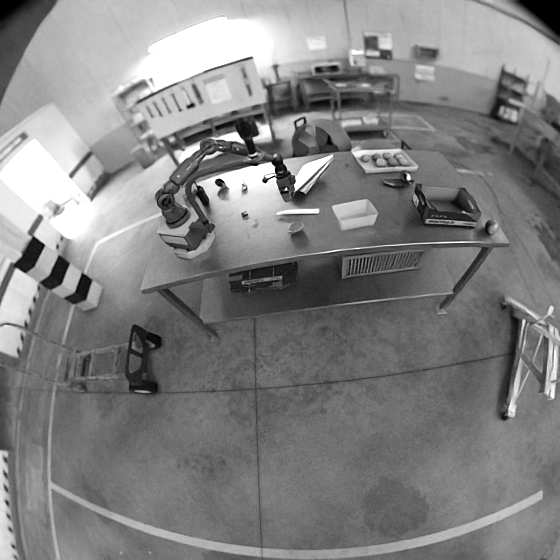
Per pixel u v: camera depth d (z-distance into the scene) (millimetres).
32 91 1665
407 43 1839
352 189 1072
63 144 3000
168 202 875
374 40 1981
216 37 2094
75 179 3627
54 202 4660
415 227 906
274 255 1012
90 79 2170
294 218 1072
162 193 837
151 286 1136
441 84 2475
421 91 2820
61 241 3544
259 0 1391
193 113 2221
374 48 2156
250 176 1305
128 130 3699
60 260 1963
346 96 3013
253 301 1658
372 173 1095
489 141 2231
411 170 1036
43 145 2501
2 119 1754
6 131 2114
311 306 1543
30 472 1958
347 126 2585
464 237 831
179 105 2069
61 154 3041
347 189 1079
